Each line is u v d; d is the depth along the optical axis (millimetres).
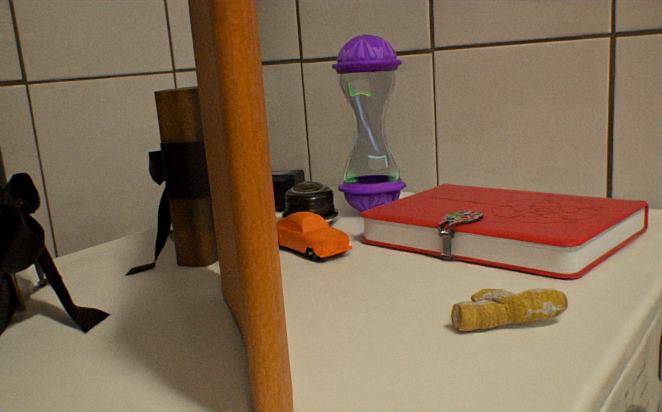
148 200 822
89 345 414
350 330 406
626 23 637
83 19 730
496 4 710
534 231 484
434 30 761
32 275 575
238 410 321
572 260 460
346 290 476
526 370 339
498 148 746
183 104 528
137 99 797
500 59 721
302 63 891
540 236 472
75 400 344
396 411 309
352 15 824
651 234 554
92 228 761
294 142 931
